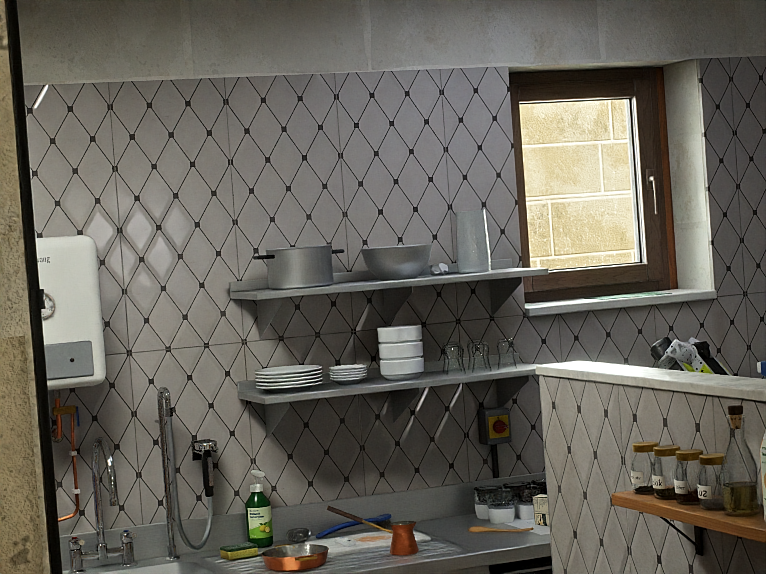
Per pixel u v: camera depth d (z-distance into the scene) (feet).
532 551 16.397
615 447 11.655
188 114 17.293
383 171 18.029
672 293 19.266
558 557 12.579
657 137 20.018
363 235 17.954
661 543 11.188
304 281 16.922
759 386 10.158
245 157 17.504
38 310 4.080
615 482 11.694
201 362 17.352
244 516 17.462
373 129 17.988
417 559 16.098
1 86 3.706
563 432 12.347
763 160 19.652
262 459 17.581
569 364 12.520
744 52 19.611
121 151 17.057
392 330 17.398
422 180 18.184
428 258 17.496
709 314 19.413
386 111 18.038
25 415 3.723
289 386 16.868
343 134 17.872
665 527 11.125
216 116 17.395
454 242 18.316
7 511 3.710
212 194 17.384
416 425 18.172
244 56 17.540
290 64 17.711
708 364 16.492
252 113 17.527
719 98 19.446
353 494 17.928
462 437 18.358
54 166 16.826
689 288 19.925
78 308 16.023
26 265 3.743
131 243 17.096
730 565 10.444
